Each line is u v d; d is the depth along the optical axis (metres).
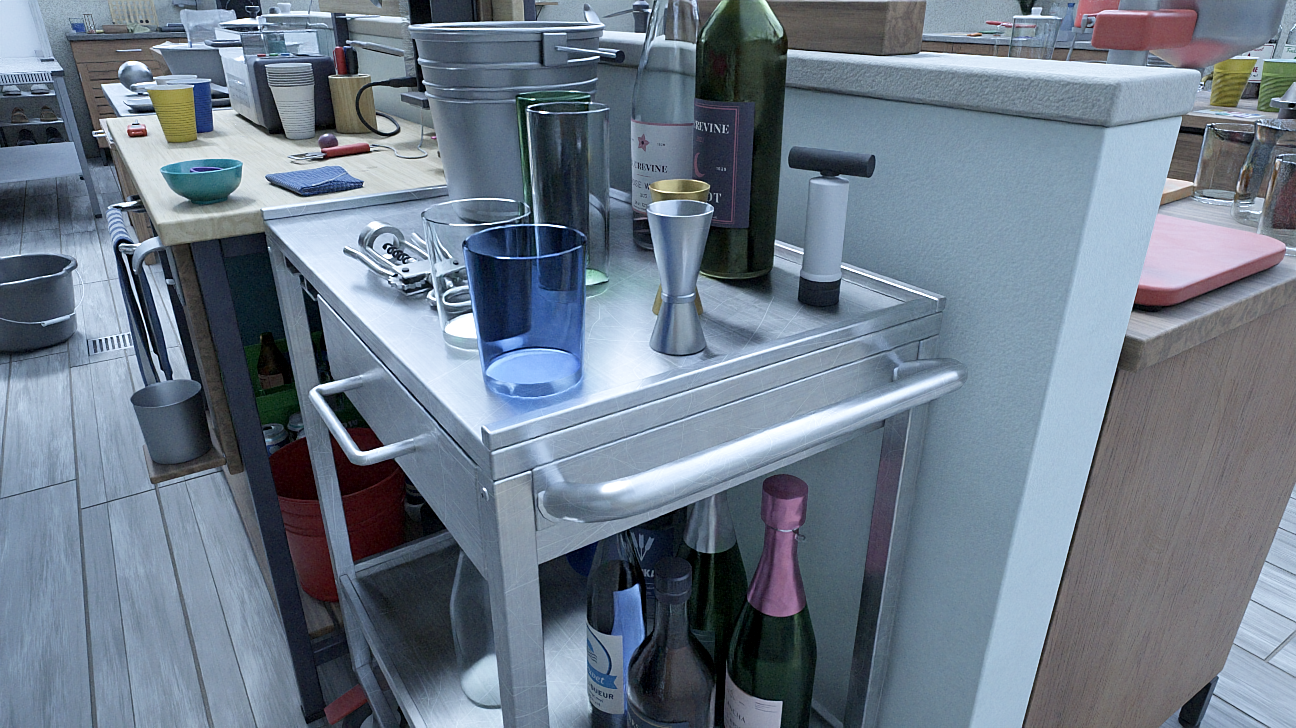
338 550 1.090
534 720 0.544
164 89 1.338
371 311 0.649
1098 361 0.635
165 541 1.687
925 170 0.648
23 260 2.695
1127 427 0.710
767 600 0.759
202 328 1.013
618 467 0.508
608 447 0.498
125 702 1.305
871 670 0.786
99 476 1.915
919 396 0.549
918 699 0.798
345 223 0.896
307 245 0.819
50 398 2.285
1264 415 0.912
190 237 0.924
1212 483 0.893
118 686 1.335
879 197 0.693
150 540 1.690
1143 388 0.701
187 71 2.171
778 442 0.485
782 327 0.615
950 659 0.750
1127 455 0.732
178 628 1.456
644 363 0.556
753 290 0.691
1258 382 0.862
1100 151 0.533
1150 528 0.832
